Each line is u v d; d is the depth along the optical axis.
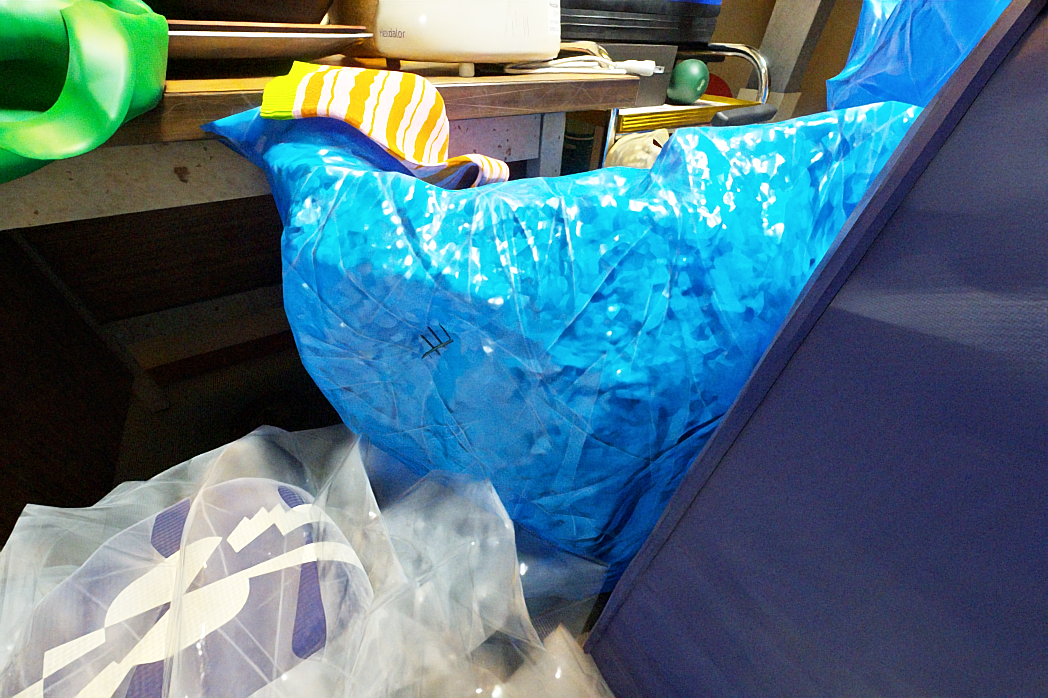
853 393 0.093
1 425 0.495
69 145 0.191
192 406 0.951
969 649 0.093
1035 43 0.072
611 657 0.264
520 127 0.435
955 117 0.076
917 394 0.084
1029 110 0.071
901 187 0.081
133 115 0.226
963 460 0.080
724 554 0.143
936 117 0.078
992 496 0.078
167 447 0.858
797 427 0.107
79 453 0.610
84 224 0.687
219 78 0.325
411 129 0.318
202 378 1.026
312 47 0.365
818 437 0.103
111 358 0.794
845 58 1.379
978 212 0.075
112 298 0.768
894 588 0.101
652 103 0.673
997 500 0.078
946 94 0.078
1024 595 0.080
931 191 0.080
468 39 0.363
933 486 0.086
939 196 0.079
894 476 0.091
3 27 0.175
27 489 0.498
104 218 0.696
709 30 0.721
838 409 0.097
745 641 0.151
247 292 0.884
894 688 0.114
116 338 0.799
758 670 0.151
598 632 0.260
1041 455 0.072
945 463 0.082
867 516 0.099
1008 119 0.072
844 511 0.104
